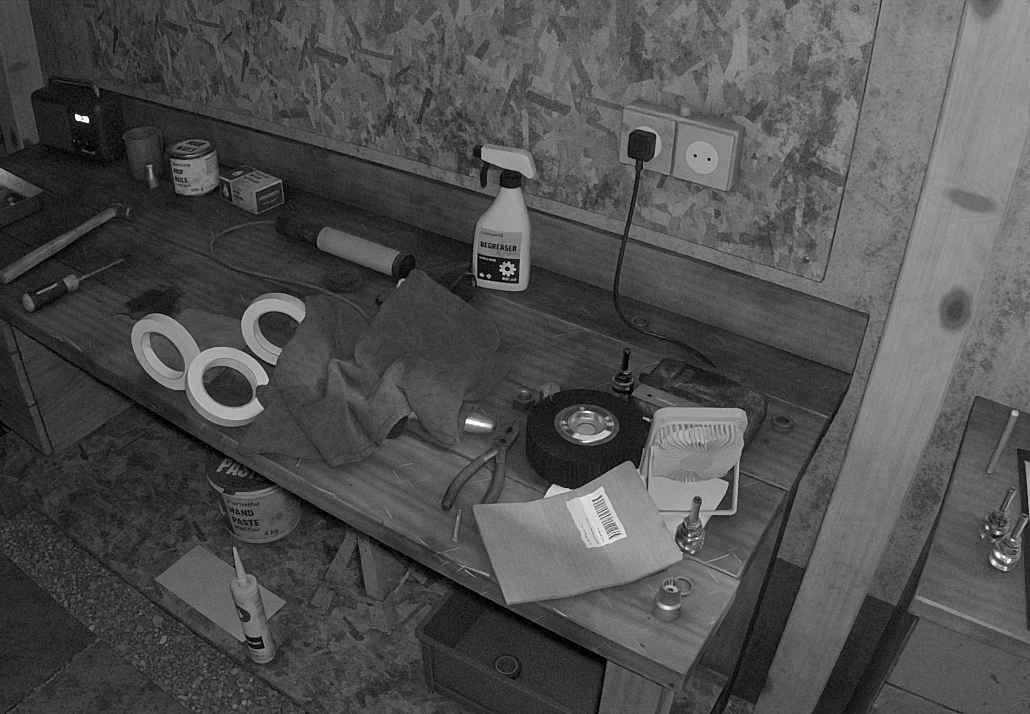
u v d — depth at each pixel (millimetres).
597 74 1312
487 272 1461
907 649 960
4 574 2026
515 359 1313
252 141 1804
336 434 1109
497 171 1503
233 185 1701
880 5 1047
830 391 1274
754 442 1176
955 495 1034
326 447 1097
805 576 1319
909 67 1077
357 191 1703
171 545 1899
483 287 1488
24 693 1750
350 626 1746
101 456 2128
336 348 1269
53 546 2132
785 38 1130
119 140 1887
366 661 1676
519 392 1231
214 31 1719
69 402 1737
